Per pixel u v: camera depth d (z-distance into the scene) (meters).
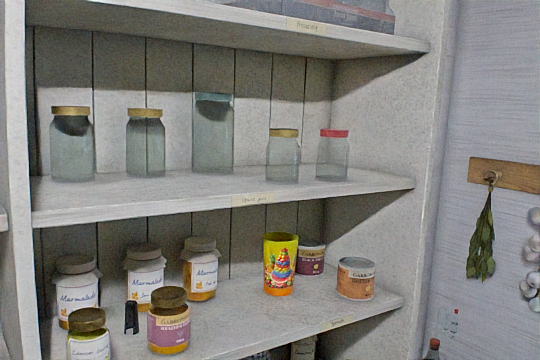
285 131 0.836
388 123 1.058
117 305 0.951
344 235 1.200
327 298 1.028
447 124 1.523
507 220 1.386
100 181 0.806
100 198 0.671
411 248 1.032
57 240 0.875
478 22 1.411
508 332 1.404
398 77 1.027
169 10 0.634
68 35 0.824
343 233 1.202
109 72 0.877
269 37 0.831
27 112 0.808
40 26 0.795
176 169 0.988
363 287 1.015
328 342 1.283
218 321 0.899
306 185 0.857
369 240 1.131
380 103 1.073
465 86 1.465
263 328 0.879
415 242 1.022
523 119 1.325
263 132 1.100
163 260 0.938
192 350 0.792
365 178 0.974
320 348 1.313
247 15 0.703
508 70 1.348
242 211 1.104
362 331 1.174
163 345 0.761
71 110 0.763
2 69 0.532
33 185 0.745
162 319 0.754
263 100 1.084
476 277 1.482
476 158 1.431
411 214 1.025
